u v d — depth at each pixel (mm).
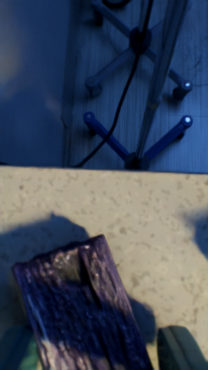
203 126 1116
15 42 567
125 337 108
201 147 1099
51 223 134
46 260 114
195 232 133
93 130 1070
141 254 131
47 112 839
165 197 136
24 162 651
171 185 137
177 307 127
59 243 133
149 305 127
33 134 711
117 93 1147
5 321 126
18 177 139
